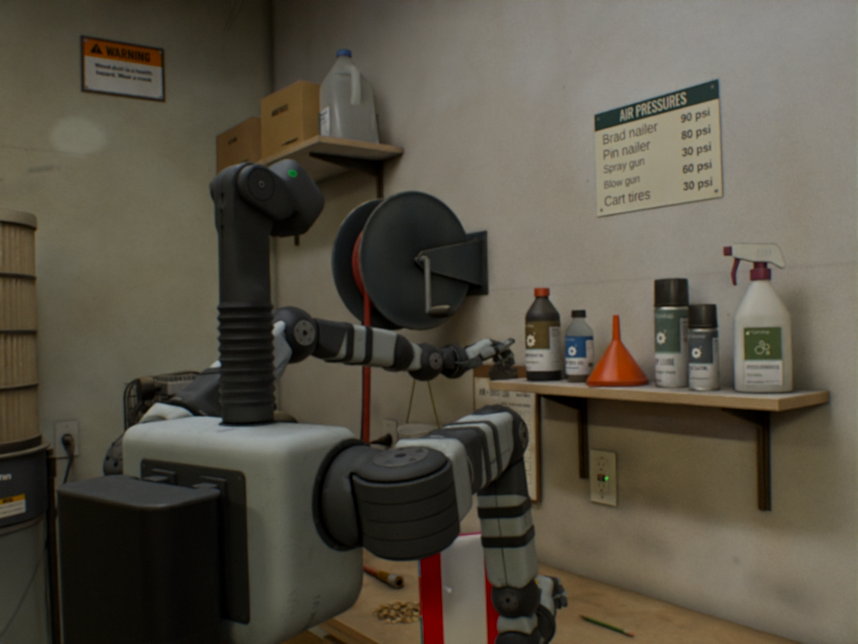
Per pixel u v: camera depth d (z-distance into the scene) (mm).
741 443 1395
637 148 1565
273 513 767
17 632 2329
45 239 2404
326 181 2577
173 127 2659
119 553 721
